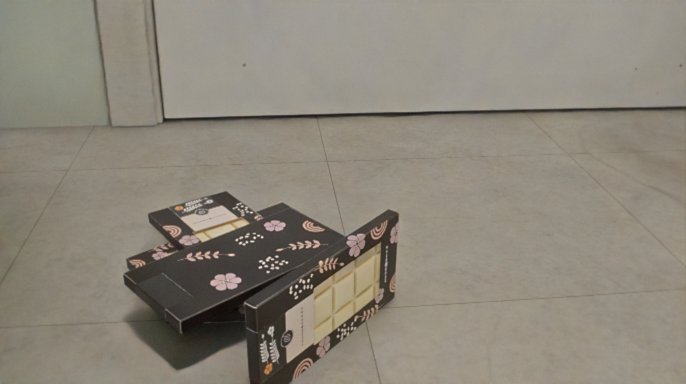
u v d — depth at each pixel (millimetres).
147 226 665
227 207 616
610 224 681
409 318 536
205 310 458
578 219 690
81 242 635
